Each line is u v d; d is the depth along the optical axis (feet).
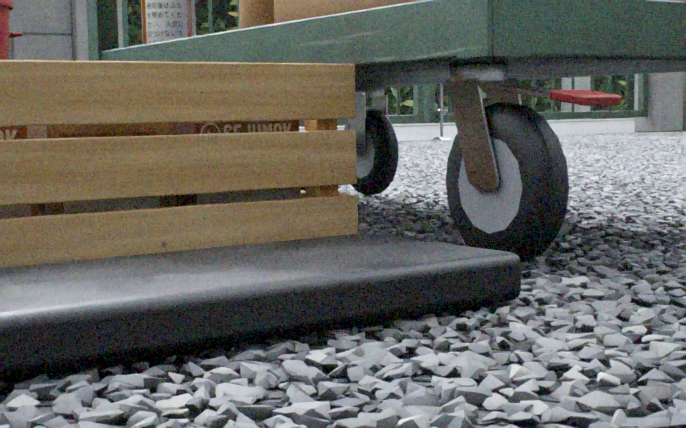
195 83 2.402
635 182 5.707
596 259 2.828
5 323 1.573
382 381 1.580
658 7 2.725
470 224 2.716
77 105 2.257
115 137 2.310
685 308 2.181
